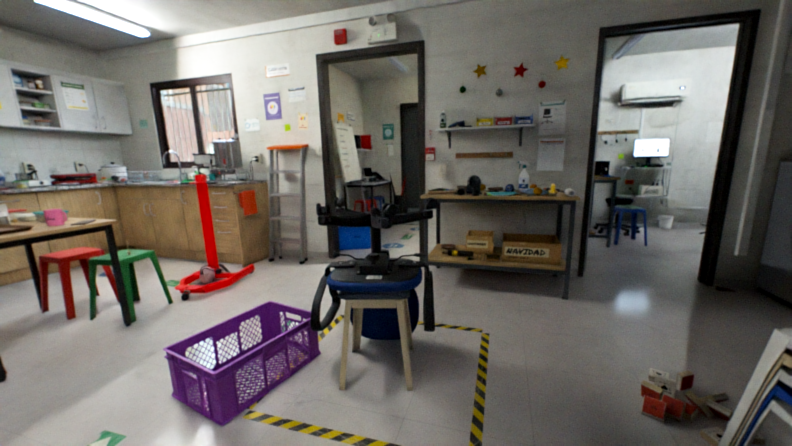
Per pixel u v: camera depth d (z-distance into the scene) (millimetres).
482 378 1646
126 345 2016
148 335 2132
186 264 3660
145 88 4081
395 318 1937
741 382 1572
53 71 3477
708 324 2122
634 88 4670
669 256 3584
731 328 2066
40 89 3450
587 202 2886
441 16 2943
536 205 3025
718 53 4482
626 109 4916
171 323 2289
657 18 2506
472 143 3081
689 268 3188
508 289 2769
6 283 3078
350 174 4871
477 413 1419
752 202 2526
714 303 2421
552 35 2727
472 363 1770
